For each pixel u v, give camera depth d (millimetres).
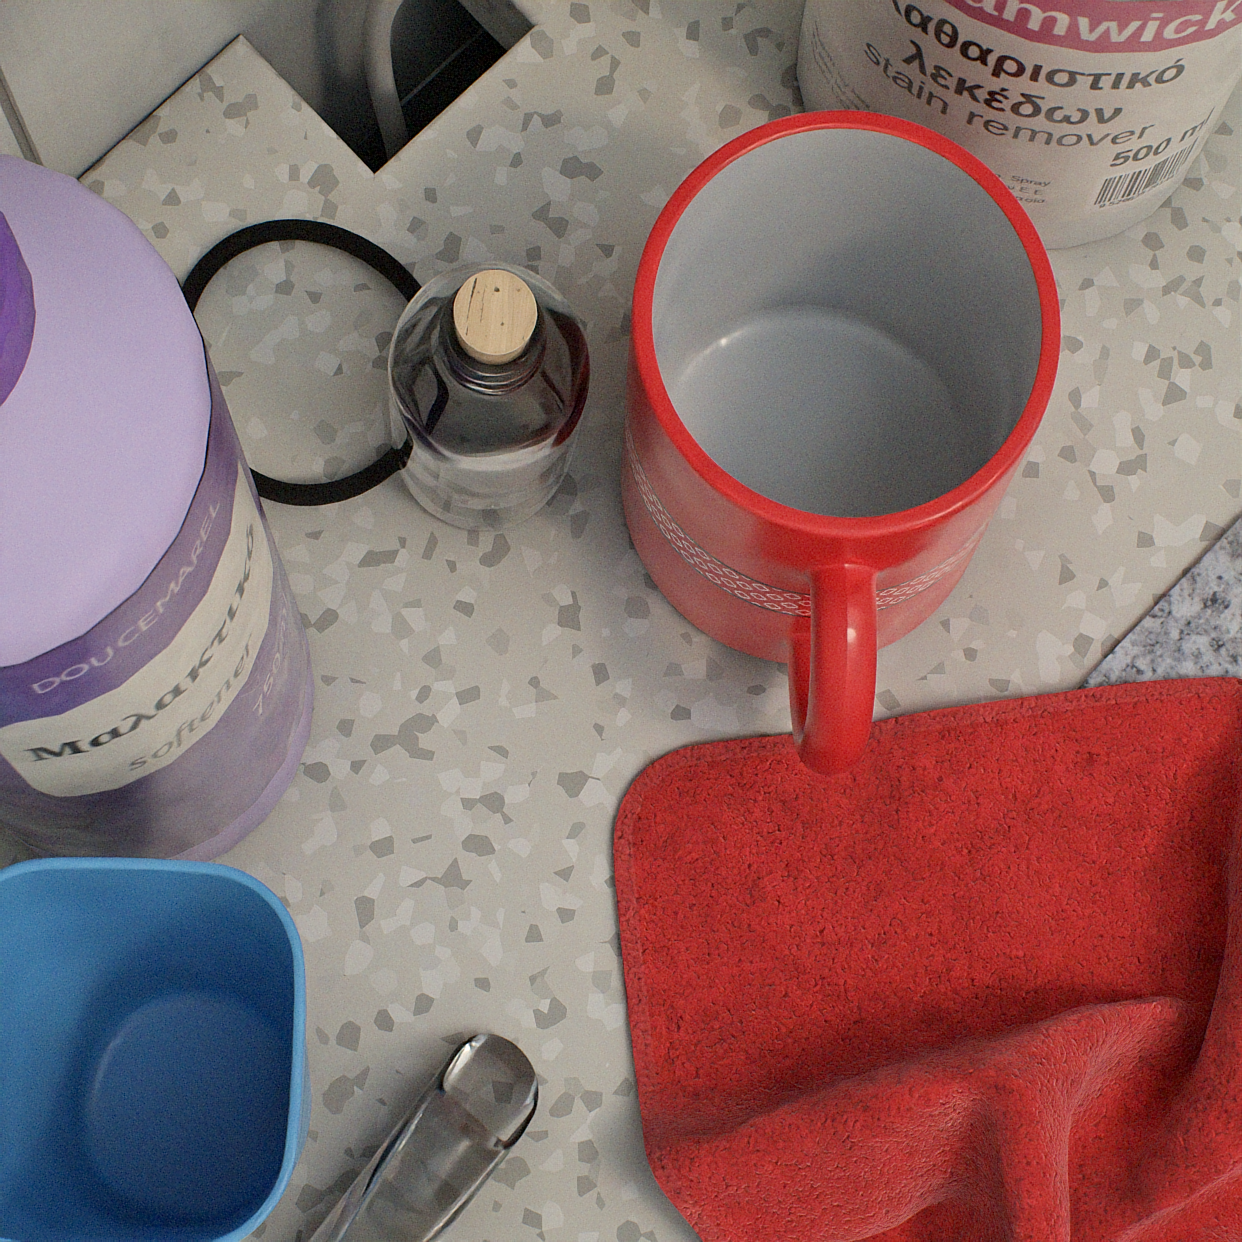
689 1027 554
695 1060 551
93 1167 542
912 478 582
